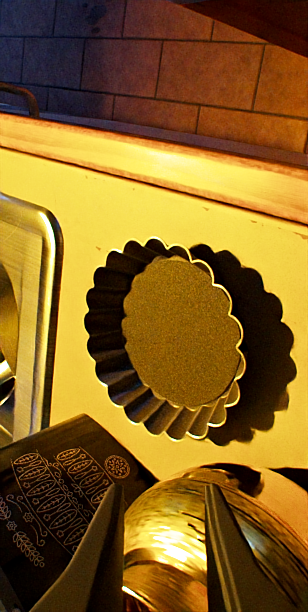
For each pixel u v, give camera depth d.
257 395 0.236
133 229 0.268
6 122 0.322
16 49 1.697
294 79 1.111
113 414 0.304
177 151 0.242
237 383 0.220
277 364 0.227
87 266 0.296
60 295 0.316
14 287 0.343
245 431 0.244
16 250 0.334
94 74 1.488
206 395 0.254
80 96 1.539
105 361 0.281
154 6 1.312
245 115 1.202
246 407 0.241
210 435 0.258
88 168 0.291
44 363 0.333
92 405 0.315
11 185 0.330
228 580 0.084
